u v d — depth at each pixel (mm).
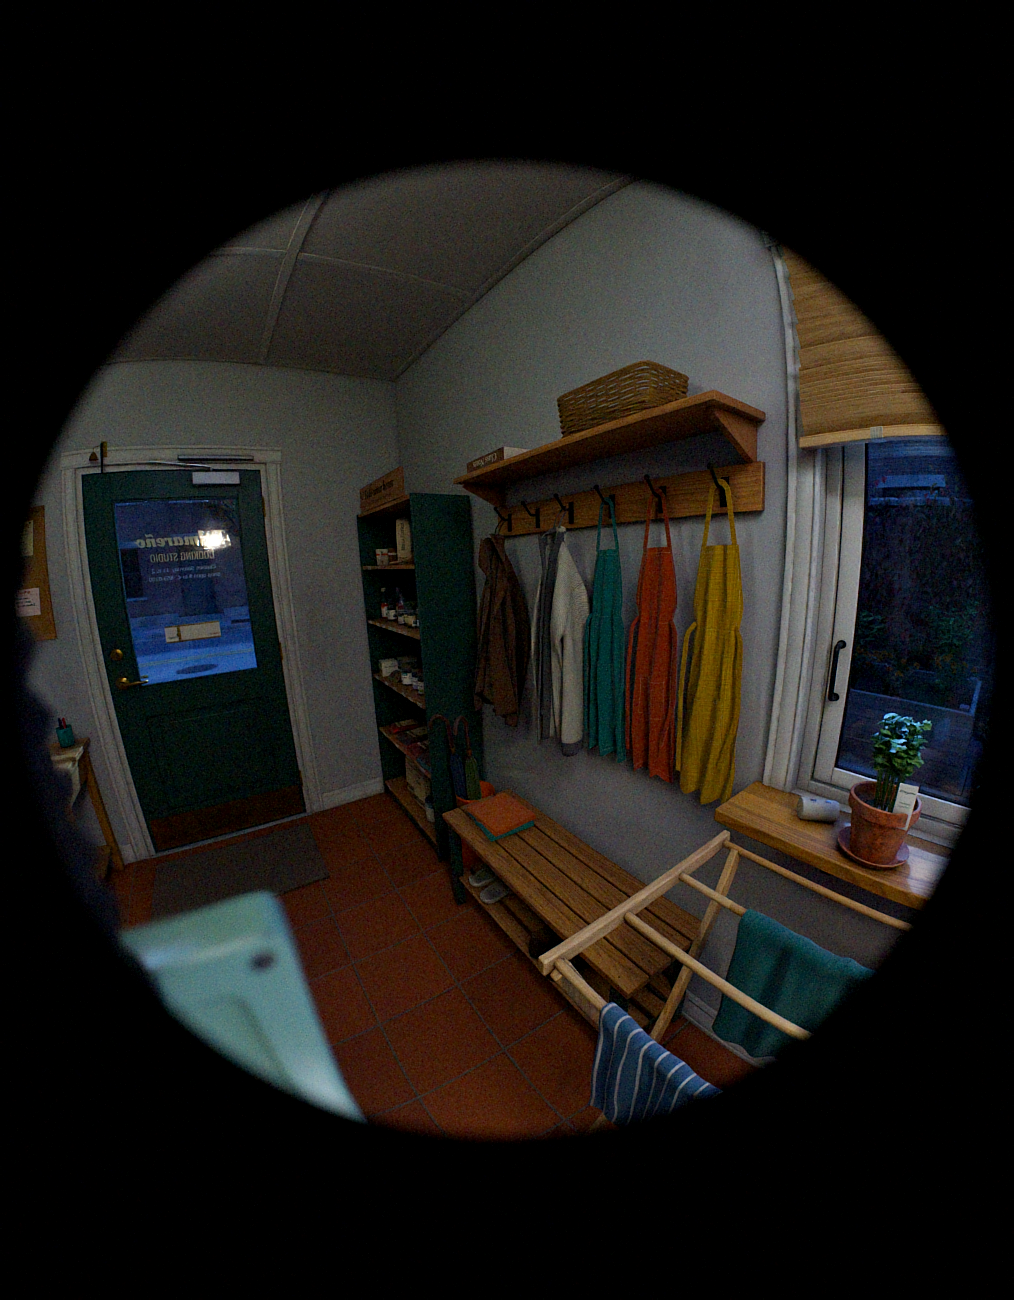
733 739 1037
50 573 1704
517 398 1578
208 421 2000
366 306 1667
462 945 1642
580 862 1482
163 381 1842
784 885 986
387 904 1869
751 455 897
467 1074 1133
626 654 1330
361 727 2724
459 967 1539
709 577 1013
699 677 1062
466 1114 999
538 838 1627
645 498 1164
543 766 1789
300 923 1742
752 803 925
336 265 1358
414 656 2699
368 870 2097
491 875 1816
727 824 896
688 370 1009
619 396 963
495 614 1654
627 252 1069
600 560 1305
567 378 1353
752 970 624
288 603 2362
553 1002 1379
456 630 2004
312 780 2582
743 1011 642
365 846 2288
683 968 794
